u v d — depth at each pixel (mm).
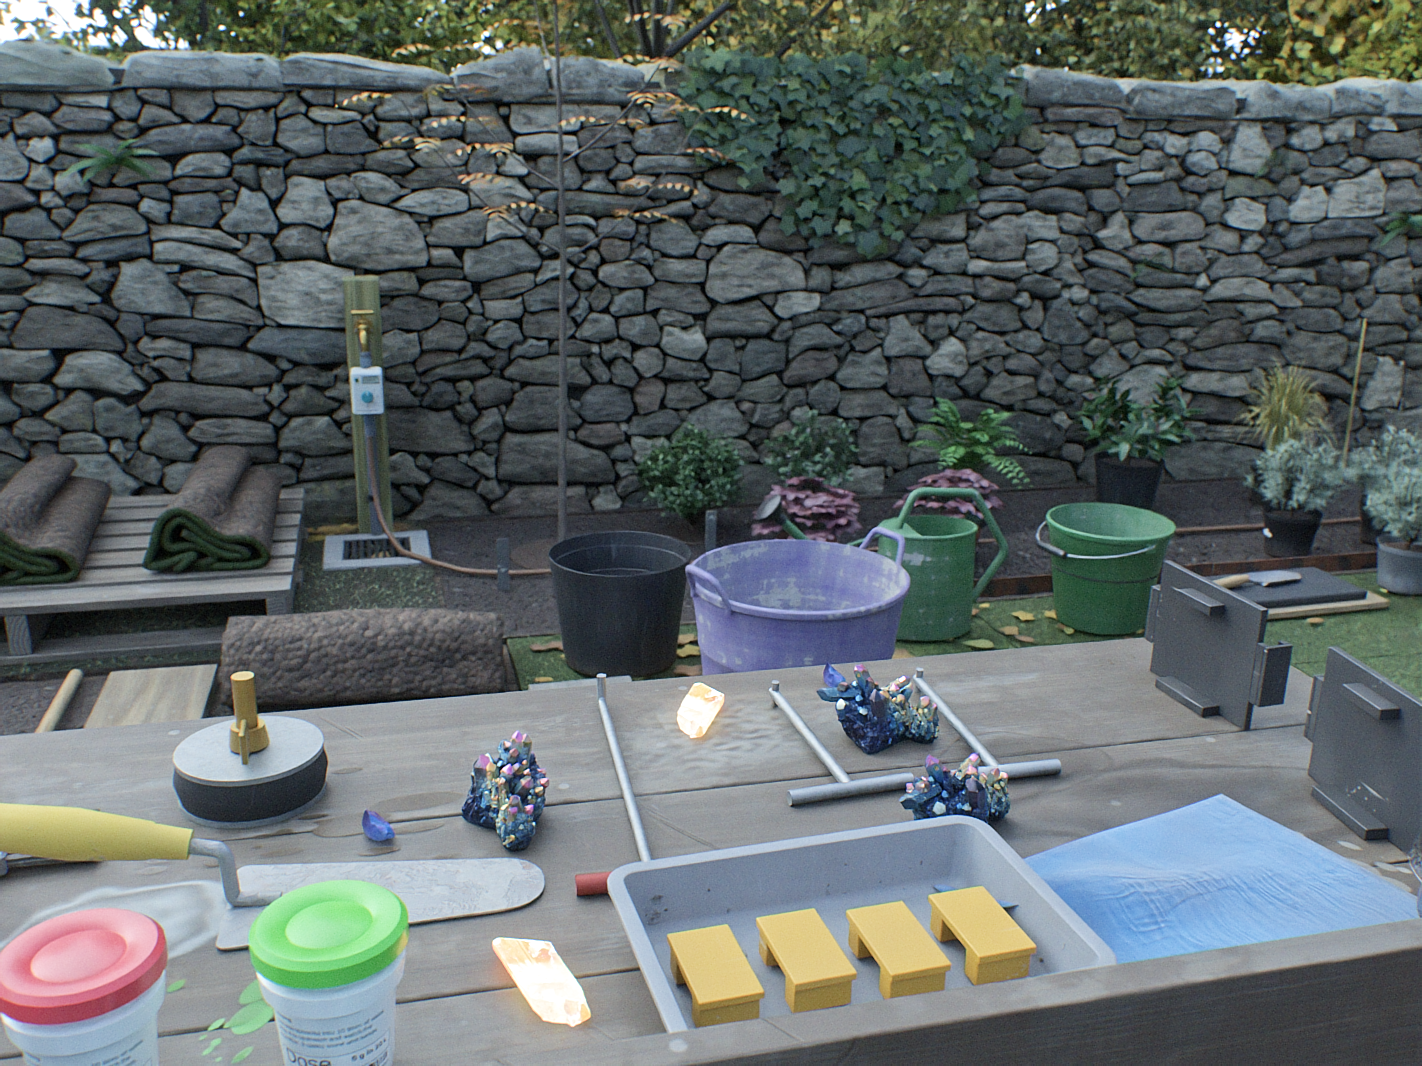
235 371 3951
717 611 2617
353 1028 594
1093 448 4773
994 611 3511
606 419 4282
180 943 727
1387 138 4738
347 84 3840
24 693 2945
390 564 3745
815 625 2543
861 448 4518
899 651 3212
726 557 2903
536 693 1047
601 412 4271
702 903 745
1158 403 4291
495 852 823
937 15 5560
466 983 699
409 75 3879
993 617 3468
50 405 3894
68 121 3690
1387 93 4706
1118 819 877
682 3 17467
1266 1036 586
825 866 766
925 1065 542
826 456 4160
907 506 3247
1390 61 6759
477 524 4174
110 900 765
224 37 5952
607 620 2962
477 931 743
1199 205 4643
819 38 6165
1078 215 4561
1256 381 4830
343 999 581
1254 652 989
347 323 3814
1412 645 3338
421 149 3954
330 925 602
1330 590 3566
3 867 781
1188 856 829
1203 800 901
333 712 1007
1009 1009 546
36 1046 555
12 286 3784
